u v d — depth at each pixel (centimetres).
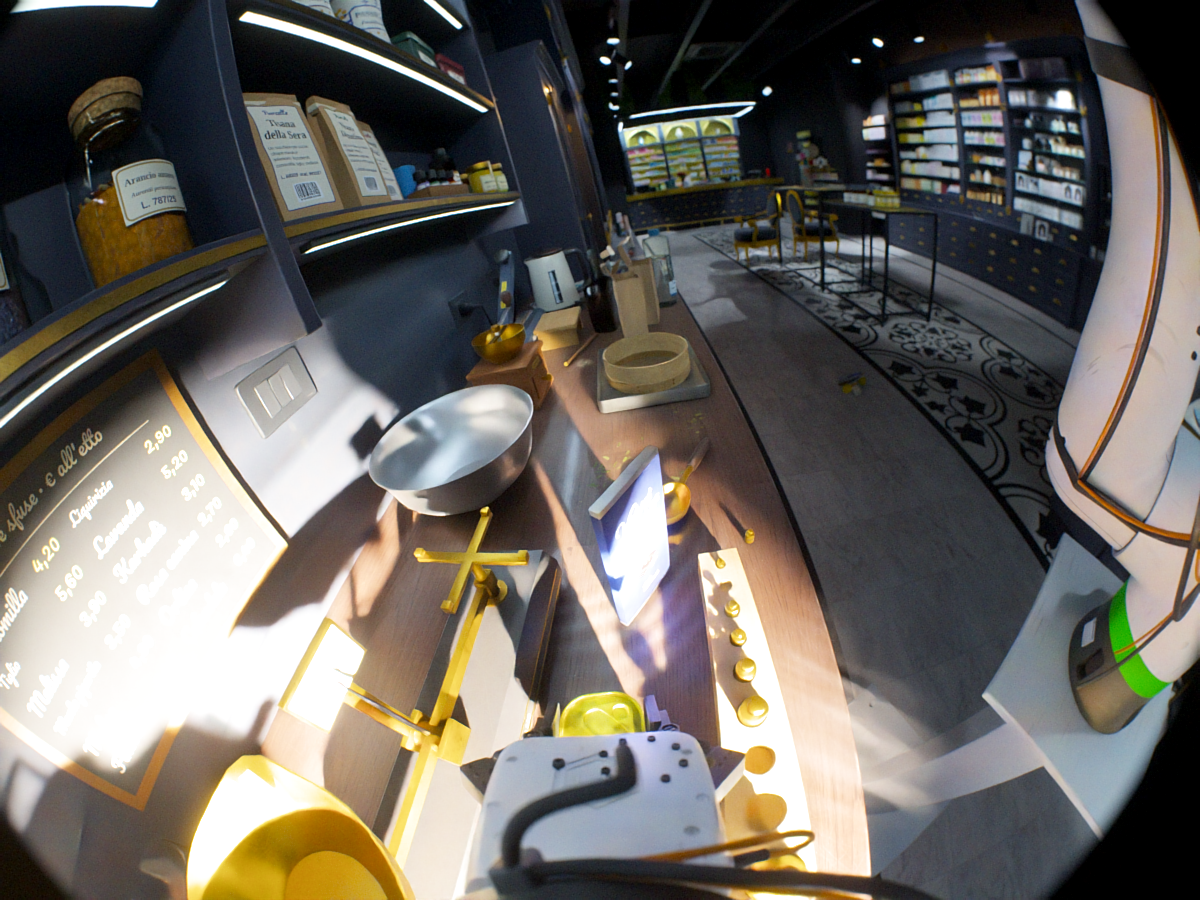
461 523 53.3
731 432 54.9
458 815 17.9
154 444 24.0
